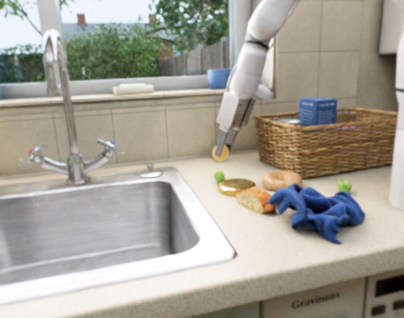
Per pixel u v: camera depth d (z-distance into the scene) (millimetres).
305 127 718
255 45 836
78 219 776
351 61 1068
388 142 806
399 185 580
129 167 927
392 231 509
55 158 893
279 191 533
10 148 858
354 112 1117
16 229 743
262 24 758
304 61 1024
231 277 412
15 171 874
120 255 790
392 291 557
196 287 396
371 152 801
